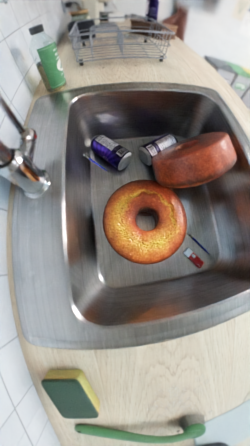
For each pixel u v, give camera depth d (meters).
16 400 0.088
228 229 0.330
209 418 0.104
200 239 0.371
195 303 0.199
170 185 0.286
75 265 0.225
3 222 0.204
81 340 0.166
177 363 0.154
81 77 0.315
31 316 0.173
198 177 0.241
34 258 0.197
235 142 0.268
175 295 0.248
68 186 0.247
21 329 0.167
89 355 0.161
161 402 0.129
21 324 0.167
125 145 0.447
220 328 0.167
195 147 0.249
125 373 0.151
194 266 0.353
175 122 0.400
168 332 0.168
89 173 0.418
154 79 0.309
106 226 0.321
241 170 0.268
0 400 0.069
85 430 0.097
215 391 0.128
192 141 0.313
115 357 0.160
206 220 0.384
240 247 0.288
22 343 0.160
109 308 0.232
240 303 0.174
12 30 0.144
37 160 0.240
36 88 0.309
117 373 0.152
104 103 0.322
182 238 0.314
